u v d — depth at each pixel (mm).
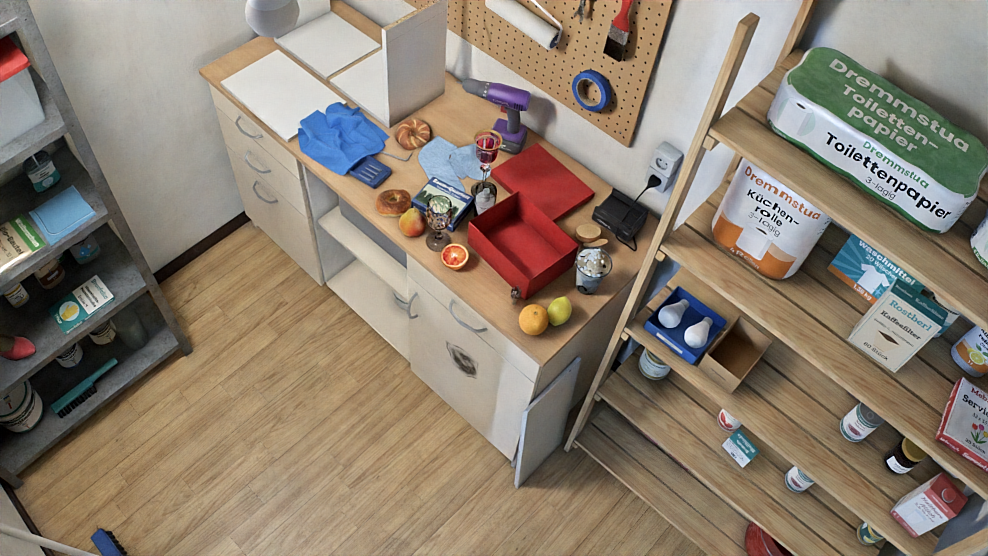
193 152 2650
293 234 2718
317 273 2787
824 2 1406
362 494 2501
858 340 1488
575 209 2151
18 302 2222
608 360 2060
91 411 2479
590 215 2143
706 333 1859
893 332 1408
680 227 1650
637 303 1846
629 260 2061
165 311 2487
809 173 1279
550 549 2440
